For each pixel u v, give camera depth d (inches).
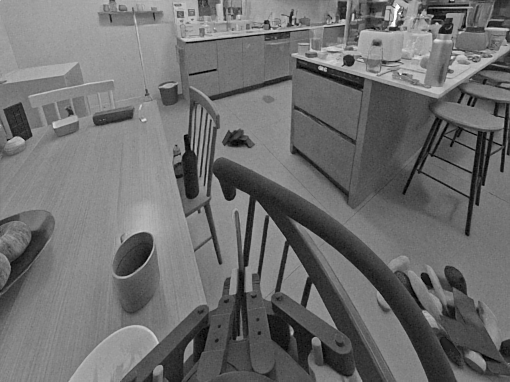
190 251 19.27
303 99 66.15
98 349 12.19
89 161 31.20
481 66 49.37
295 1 170.05
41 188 26.61
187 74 109.03
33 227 20.65
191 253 19.11
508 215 52.34
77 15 98.07
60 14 94.78
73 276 17.66
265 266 43.29
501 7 120.04
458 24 90.03
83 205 24.13
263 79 137.25
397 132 60.53
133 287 14.79
